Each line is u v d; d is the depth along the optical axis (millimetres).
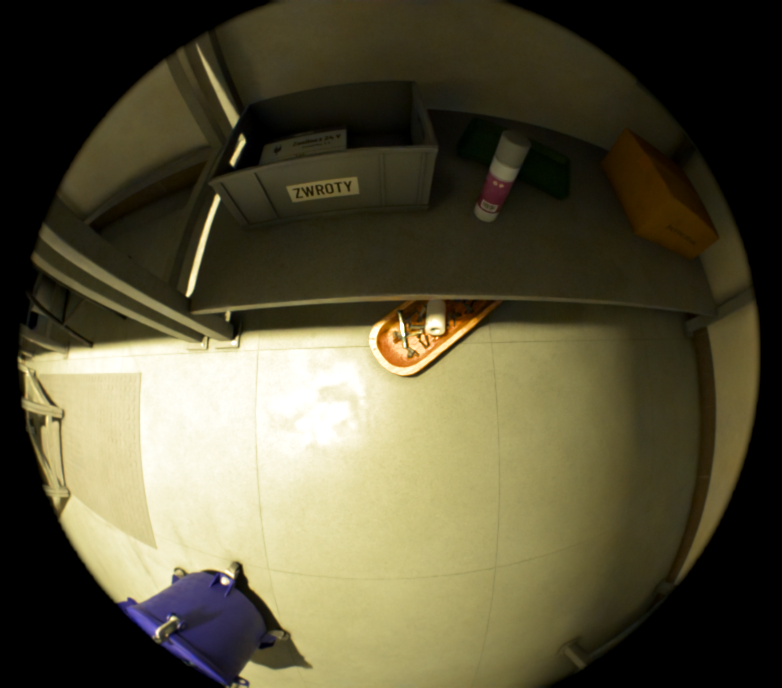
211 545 561
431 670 456
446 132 593
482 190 459
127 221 827
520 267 498
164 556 536
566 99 510
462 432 635
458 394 655
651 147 390
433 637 500
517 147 323
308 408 650
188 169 753
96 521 527
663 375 653
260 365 673
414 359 644
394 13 300
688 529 472
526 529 575
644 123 427
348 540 579
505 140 325
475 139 582
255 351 681
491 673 431
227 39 265
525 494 597
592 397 646
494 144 579
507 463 616
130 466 599
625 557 519
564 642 442
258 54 379
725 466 369
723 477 358
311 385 662
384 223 519
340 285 490
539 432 631
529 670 410
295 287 491
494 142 582
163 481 598
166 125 504
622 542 537
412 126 533
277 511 593
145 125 446
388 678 446
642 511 555
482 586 541
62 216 124
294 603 529
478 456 622
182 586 386
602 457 608
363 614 525
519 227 520
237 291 492
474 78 525
